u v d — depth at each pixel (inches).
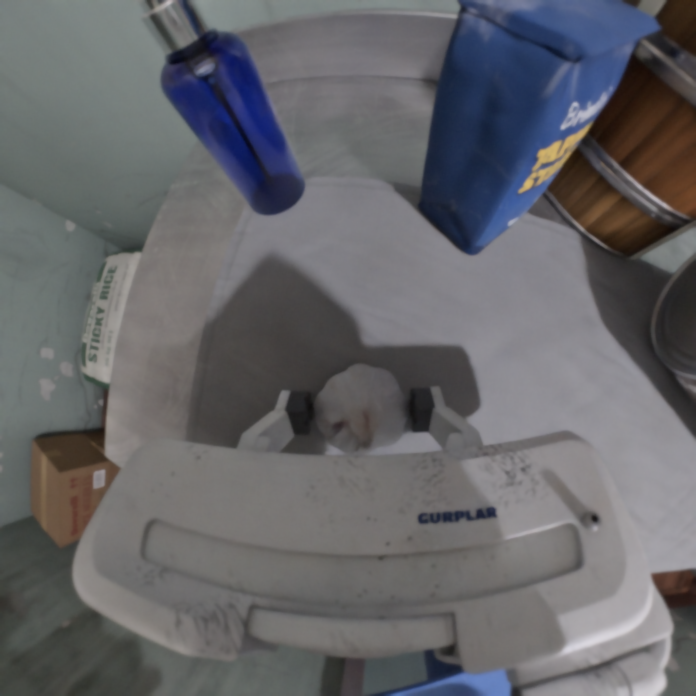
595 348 5.94
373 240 7.22
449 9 5.38
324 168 7.90
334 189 7.64
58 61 6.39
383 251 7.14
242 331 7.32
